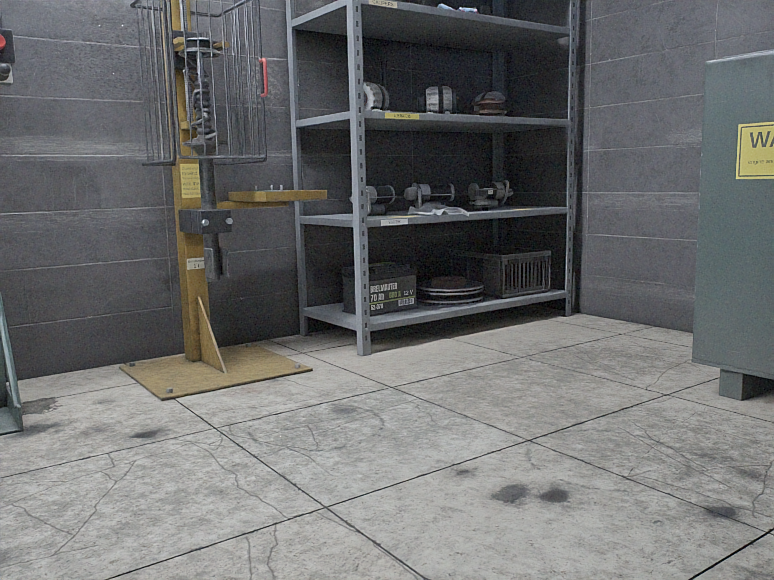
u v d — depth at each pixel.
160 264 2.706
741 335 2.013
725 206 2.010
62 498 1.519
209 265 2.382
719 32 2.713
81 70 2.468
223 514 1.428
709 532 1.310
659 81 2.942
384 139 3.241
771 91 1.873
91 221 2.543
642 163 3.049
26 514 1.448
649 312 3.101
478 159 3.589
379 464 1.660
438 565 1.220
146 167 2.634
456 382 2.312
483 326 3.173
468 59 3.477
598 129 3.216
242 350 2.775
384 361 2.602
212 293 2.841
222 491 1.535
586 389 2.203
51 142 2.438
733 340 2.034
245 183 2.870
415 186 3.099
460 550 1.268
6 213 2.383
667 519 1.363
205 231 2.348
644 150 3.035
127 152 2.589
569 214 3.274
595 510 1.407
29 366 2.478
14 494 1.545
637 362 2.504
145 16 2.572
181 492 1.535
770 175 1.898
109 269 2.598
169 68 2.136
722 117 1.989
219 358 2.472
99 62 2.499
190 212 2.405
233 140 2.820
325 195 2.565
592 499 1.455
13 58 1.960
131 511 1.451
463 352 2.708
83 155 2.503
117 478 1.616
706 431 1.821
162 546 1.307
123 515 1.434
